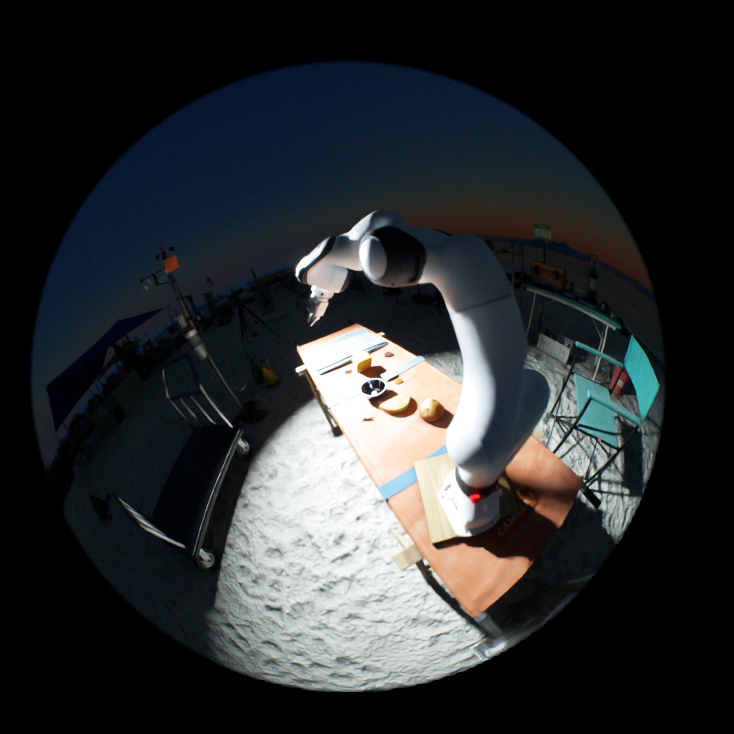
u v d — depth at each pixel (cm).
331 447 135.5
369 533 81.2
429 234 24.1
